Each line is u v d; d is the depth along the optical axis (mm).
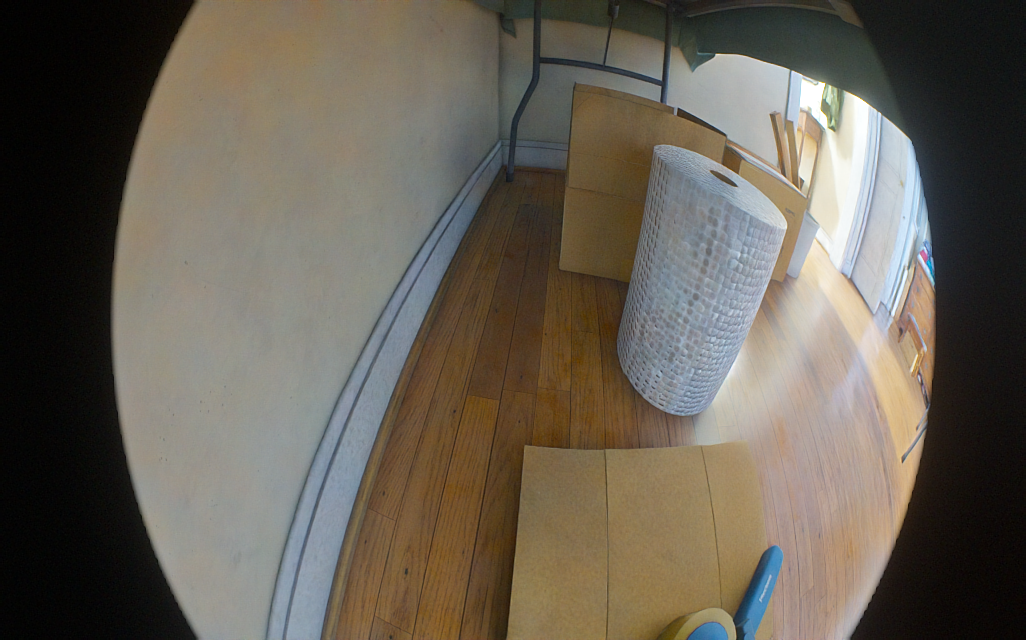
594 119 474
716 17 481
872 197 526
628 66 861
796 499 267
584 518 309
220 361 120
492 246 748
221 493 97
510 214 875
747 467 319
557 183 1073
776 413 398
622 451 367
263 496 154
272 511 162
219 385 117
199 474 75
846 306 687
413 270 489
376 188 353
